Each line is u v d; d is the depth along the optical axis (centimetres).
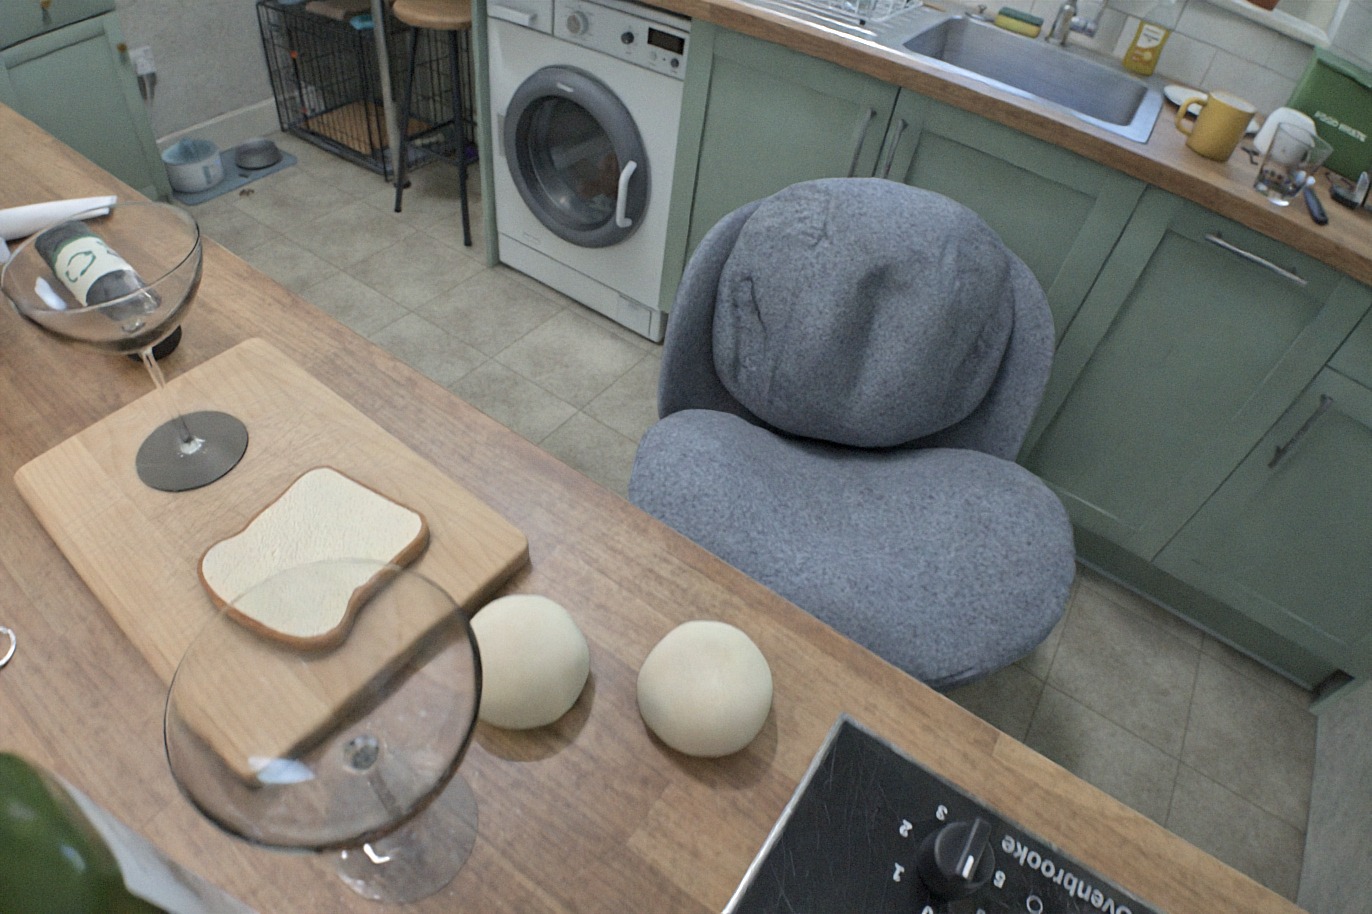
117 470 45.8
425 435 53.3
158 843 33.0
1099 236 122.9
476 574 43.7
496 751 38.6
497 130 194.5
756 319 127.2
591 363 199.6
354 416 51.4
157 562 41.6
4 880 13.0
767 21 132.8
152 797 34.4
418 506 46.7
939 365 121.8
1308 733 143.4
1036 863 36.5
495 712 37.8
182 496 45.0
